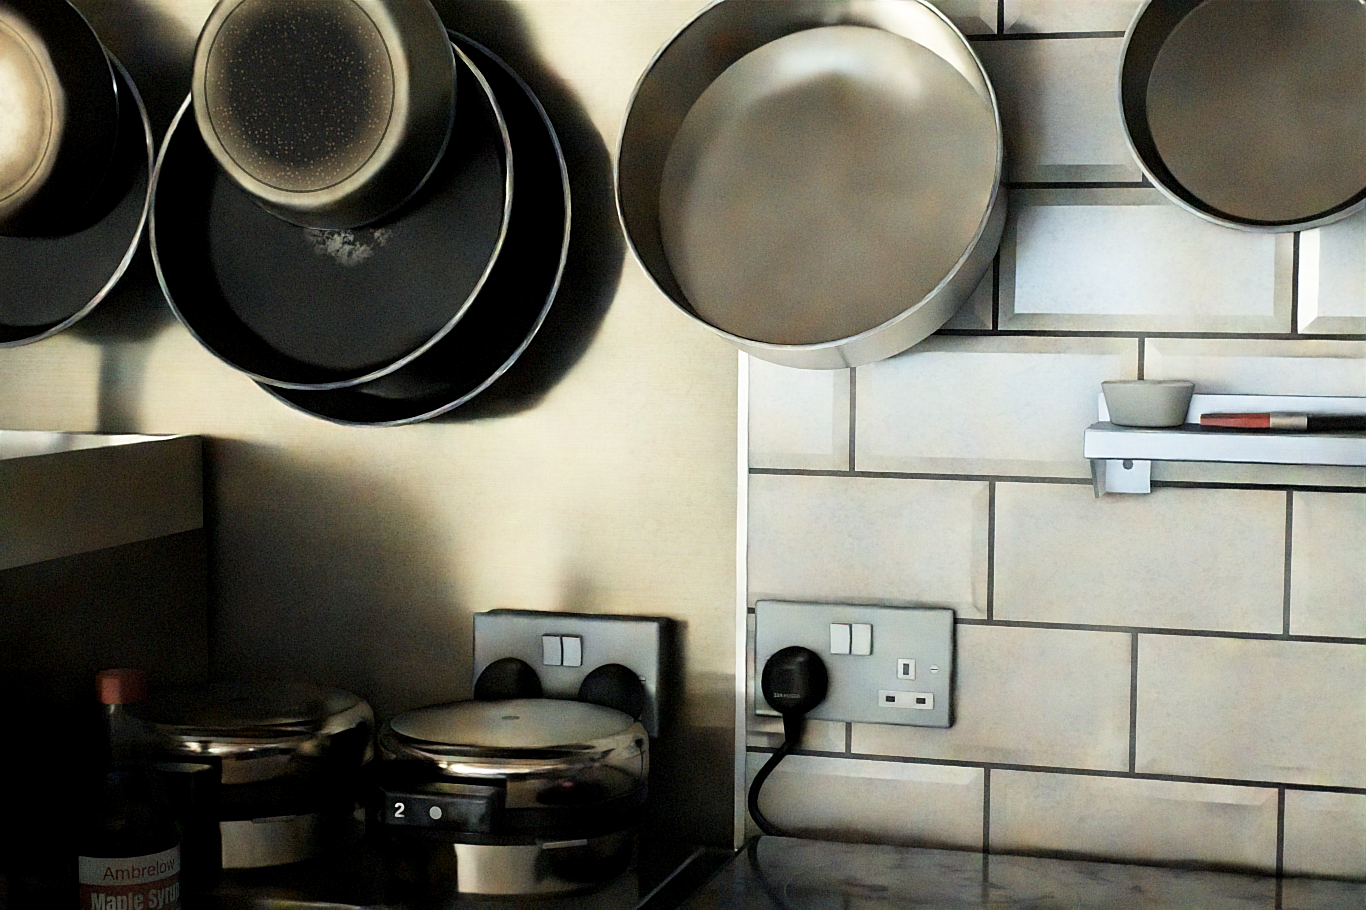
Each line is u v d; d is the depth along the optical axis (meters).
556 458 1.609
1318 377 1.452
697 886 1.513
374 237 1.559
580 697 1.544
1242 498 1.472
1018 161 1.498
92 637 1.530
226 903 1.401
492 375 1.534
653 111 1.484
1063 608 1.511
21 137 1.591
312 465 1.666
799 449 1.556
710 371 1.571
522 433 1.615
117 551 1.559
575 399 1.601
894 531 1.541
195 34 1.669
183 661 1.655
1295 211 1.381
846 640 1.543
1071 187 1.492
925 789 1.547
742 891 1.394
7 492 1.427
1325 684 1.464
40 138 1.586
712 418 1.573
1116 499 1.495
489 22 1.600
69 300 1.668
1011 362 1.509
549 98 1.591
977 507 1.524
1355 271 1.440
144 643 1.598
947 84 1.485
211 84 1.513
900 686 1.537
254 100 1.505
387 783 1.409
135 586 1.584
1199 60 1.415
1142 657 1.499
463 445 1.629
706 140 1.524
